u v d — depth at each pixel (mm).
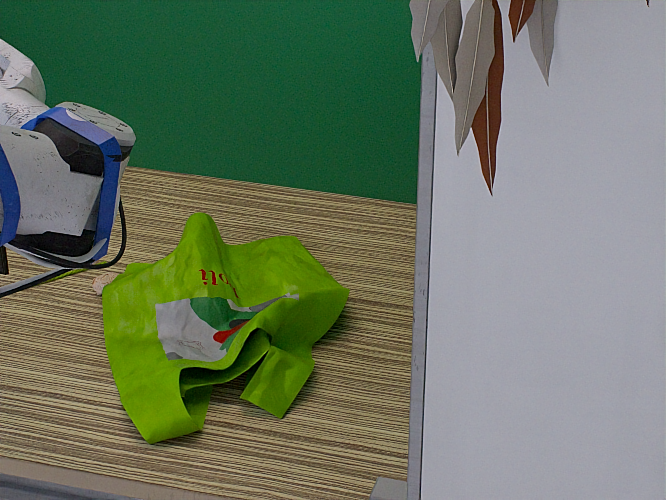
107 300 2032
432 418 1367
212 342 1988
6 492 1825
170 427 1798
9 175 1321
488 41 1144
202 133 2356
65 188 1365
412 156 2279
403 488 1683
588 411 1319
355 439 1818
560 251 1255
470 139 1231
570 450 1342
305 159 2329
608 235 1237
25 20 2347
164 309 2024
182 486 1742
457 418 1359
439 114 1228
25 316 2045
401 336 2007
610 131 1195
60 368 1942
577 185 1224
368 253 2190
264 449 1801
